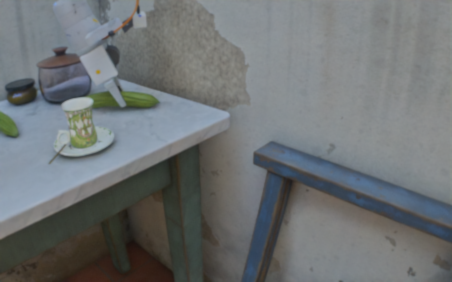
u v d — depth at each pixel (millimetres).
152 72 900
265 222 664
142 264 1266
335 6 502
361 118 536
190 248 784
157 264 1267
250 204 801
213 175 862
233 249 911
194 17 726
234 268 939
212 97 771
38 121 677
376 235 580
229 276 973
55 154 540
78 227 553
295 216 712
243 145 753
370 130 531
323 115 588
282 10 573
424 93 446
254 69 662
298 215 705
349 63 520
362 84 516
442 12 387
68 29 613
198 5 706
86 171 490
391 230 553
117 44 978
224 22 674
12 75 850
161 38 828
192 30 744
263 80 656
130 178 614
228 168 813
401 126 489
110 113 705
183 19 752
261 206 667
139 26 630
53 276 1127
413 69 447
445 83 417
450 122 428
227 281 990
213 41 712
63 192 443
